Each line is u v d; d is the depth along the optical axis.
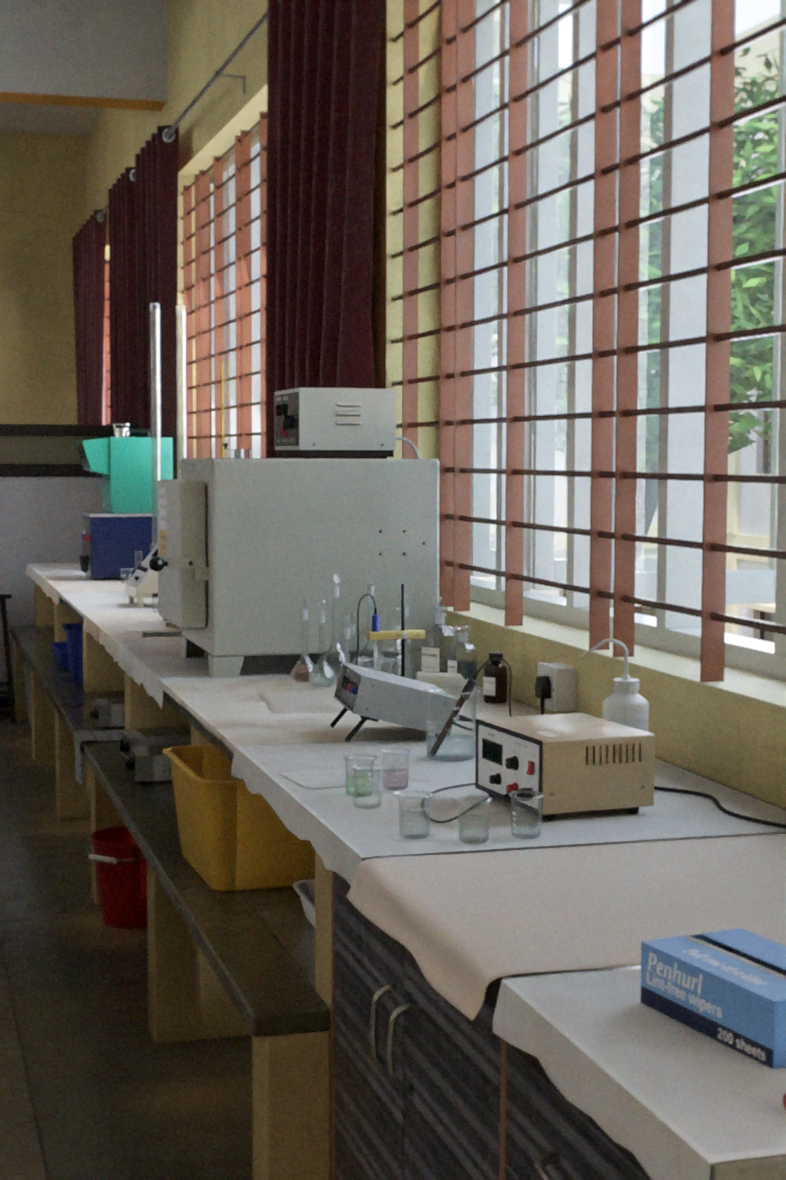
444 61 4.252
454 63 4.259
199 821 3.384
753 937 1.714
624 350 3.245
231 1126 3.352
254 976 2.799
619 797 2.573
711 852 2.353
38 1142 3.271
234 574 4.156
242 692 3.912
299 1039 2.629
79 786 6.166
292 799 2.728
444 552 4.347
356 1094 2.498
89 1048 3.789
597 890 2.145
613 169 3.284
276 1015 2.617
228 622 4.161
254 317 7.412
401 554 4.265
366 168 4.563
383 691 3.211
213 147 7.548
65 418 12.331
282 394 4.398
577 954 1.869
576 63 3.447
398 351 4.791
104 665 6.158
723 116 2.859
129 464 7.345
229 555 4.149
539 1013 1.671
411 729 3.392
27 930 4.727
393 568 4.262
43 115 11.517
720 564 2.919
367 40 4.499
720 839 2.433
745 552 2.796
